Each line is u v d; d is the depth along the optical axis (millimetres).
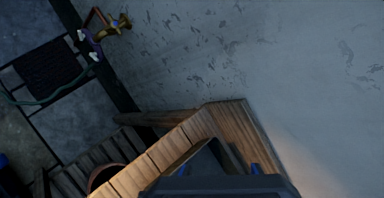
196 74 686
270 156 613
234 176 199
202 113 689
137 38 806
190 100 789
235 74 576
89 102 1352
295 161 596
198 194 180
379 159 423
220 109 650
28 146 1184
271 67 489
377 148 414
